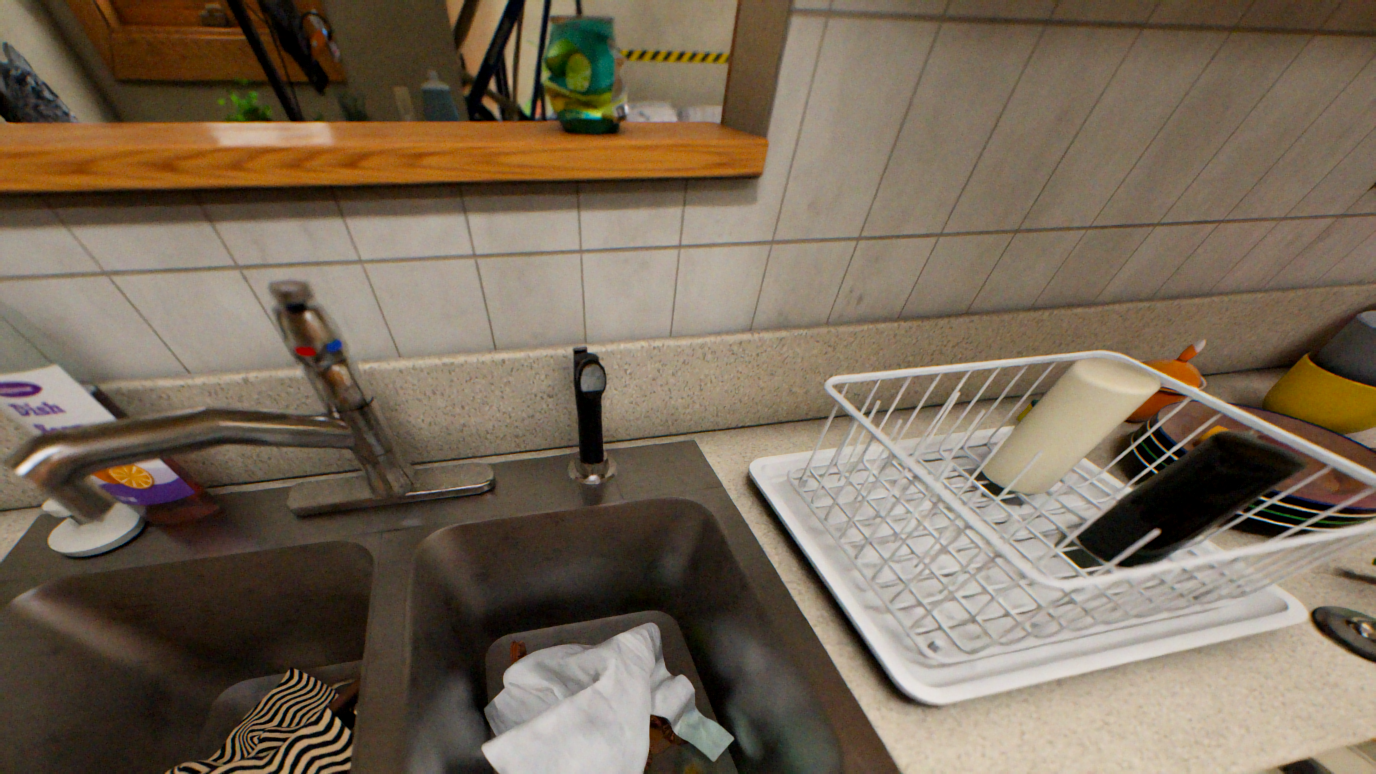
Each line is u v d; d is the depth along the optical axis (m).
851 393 0.505
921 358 0.486
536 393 0.422
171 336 0.332
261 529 0.393
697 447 0.483
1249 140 0.382
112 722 0.395
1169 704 0.306
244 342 0.345
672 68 3.243
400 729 0.283
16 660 0.338
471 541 0.421
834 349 0.453
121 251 0.289
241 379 0.358
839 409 0.521
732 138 0.308
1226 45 0.325
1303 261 0.501
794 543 0.398
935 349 0.480
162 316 0.321
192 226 0.287
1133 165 0.379
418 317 0.357
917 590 0.362
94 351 0.329
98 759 0.378
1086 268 0.449
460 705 0.409
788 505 0.425
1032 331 0.488
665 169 0.308
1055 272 0.445
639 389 0.443
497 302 0.360
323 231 0.302
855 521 0.382
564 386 0.423
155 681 0.442
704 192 0.330
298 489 0.408
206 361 0.350
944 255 0.407
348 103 1.623
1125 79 0.329
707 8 2.978
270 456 0.417
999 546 0.237
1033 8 0.288
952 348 0.484
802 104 0.302
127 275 0.299
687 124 0.354
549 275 0.352
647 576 0.531
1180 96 0.345
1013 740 0.288
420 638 0.345
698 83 3.355
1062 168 0.369
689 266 0.369
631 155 0.298
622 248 0.348
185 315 0.323
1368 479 0.283
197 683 0.482
